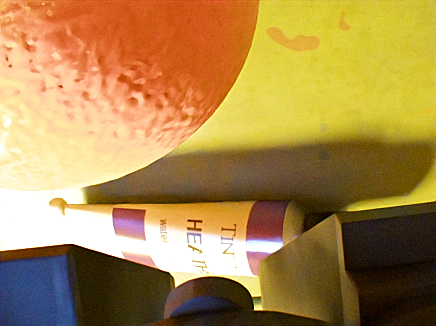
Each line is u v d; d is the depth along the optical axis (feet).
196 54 0.546
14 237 0.921
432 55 0.725
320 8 0.724
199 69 0.554
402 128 0.765
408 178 0.790
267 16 0.737
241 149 0.809
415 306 0.360
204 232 0.800
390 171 0.790
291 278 0.522
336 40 0.736
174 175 0.839
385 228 0.399
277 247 0.777
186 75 0.549
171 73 0.542
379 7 0.713
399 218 0.399
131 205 0.833
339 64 0.746
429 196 0.795
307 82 0.761
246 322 0.314
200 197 0.846
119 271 0.493
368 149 0.783
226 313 0.323
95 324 0.442
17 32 0.505
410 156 0.778
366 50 0.735
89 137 0.548
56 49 0.510
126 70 0.526
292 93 0.770
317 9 0.725
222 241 0.794
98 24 0.510
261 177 0.821
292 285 0.522
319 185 0.812
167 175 0.841
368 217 0.403
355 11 0.719
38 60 0.511
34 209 0.896
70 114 0.532
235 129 0.800
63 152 0.554
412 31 0.718
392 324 0.359
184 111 0.570
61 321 0.405
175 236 0.810
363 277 0.389
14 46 0.508
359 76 0.748
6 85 0.519
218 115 0.796
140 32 0.520
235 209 0.804
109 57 0.519
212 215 0.804
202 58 0.551
